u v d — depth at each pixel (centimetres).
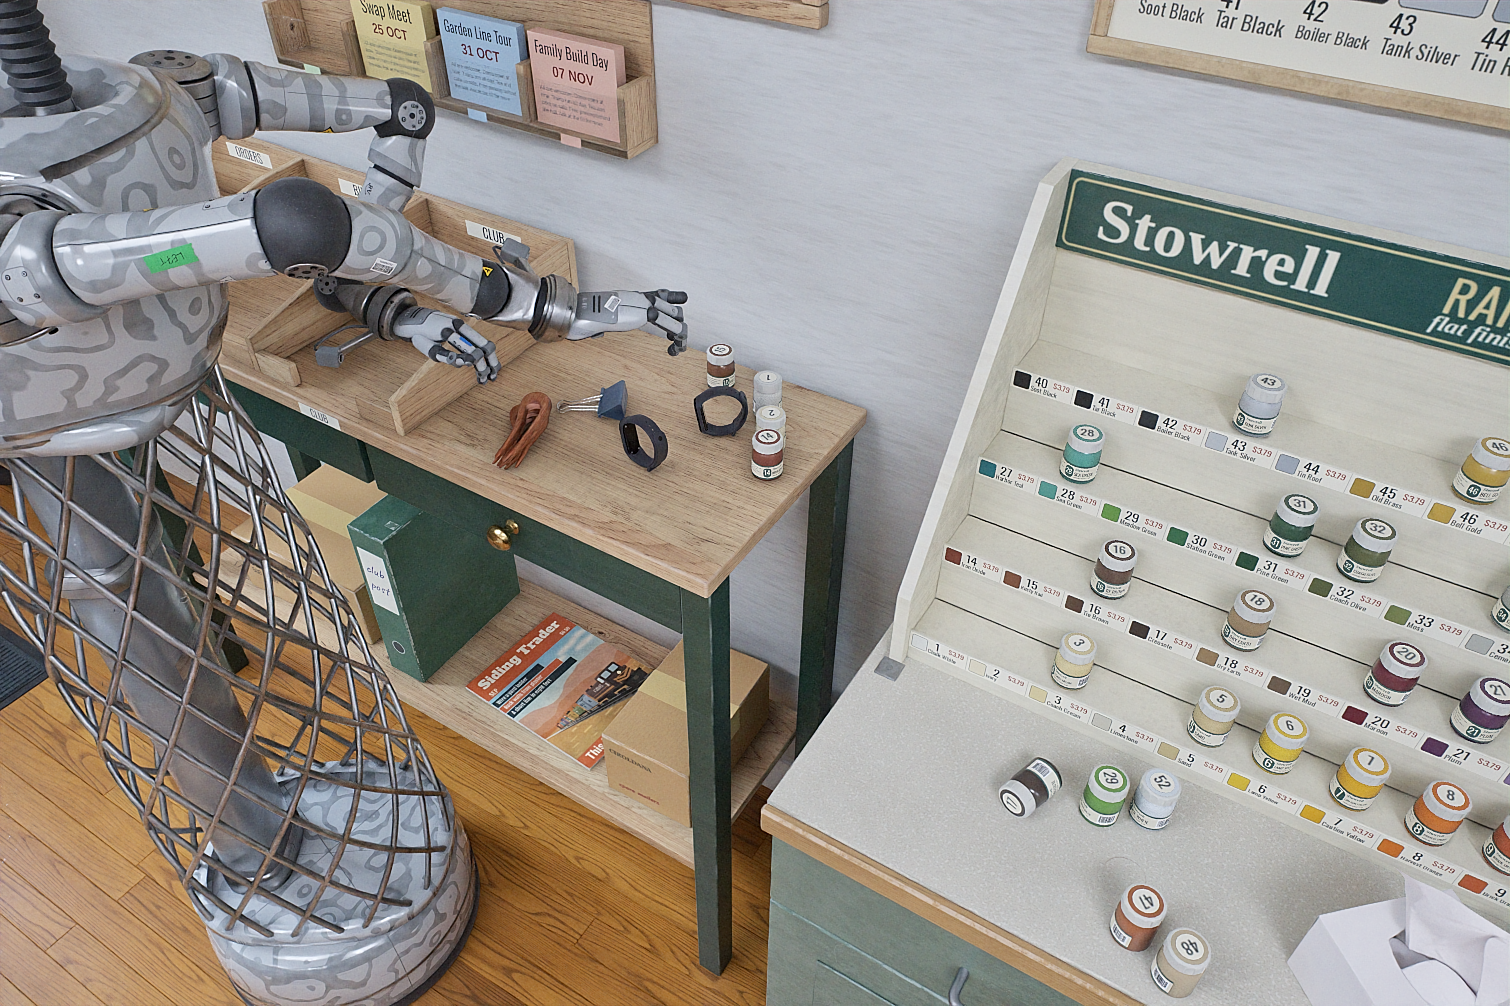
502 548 125.4
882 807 98.8
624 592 122.5
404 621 168.9
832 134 115.3
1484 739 90.7
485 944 174.0
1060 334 111.2
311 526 188.7
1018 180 107.1
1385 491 94.5
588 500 118.9
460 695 176.9
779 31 111.8
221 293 102.6
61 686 125.6
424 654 176.0
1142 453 105.4
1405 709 94.3
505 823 190.8
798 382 138.1
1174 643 100.6
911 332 124.3
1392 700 93.6
